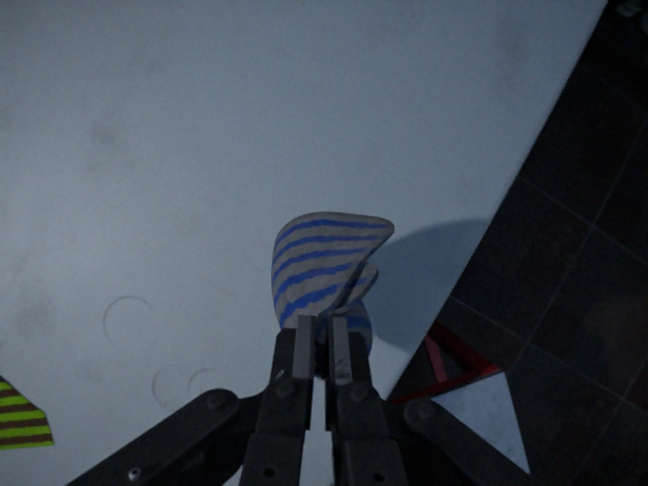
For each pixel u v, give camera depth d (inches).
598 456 49.02
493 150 17.27
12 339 16.99
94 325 17.08
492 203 17.39
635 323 48.24
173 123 16.76
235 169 16.95
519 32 17.05
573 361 48.18
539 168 46.79
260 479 3.37
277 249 11.37
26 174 16.64
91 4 16.36
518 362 47.92
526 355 47.91
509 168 17.34
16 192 16.67
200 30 16.60
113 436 17.36
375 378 17.61
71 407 17.23
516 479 3.71
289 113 16.91
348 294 7.16
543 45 17.11
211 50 16.66
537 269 47.40
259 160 16.97
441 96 17.08
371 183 17.17
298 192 17.09
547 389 48.24
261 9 16.64
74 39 16.41
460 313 47.35
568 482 49.06
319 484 17.78
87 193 16.79
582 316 47.92
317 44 16.80
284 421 4.21
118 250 16.96
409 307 17.50
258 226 17.11
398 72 16.97
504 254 47.17
